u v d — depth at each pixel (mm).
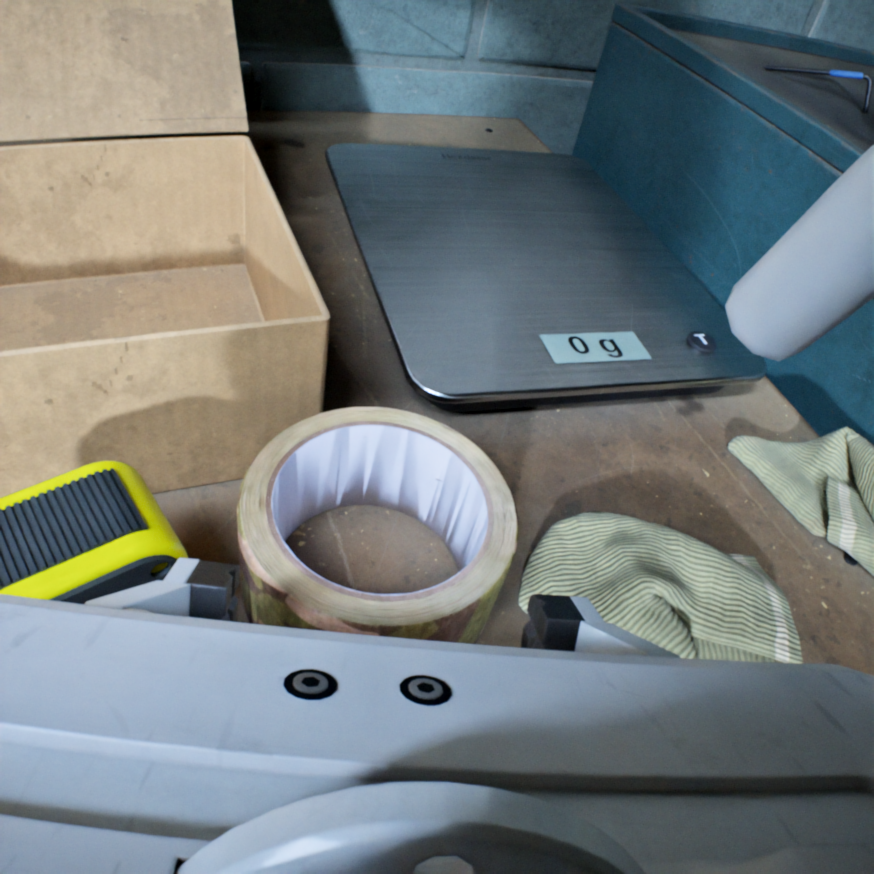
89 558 189
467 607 227
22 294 374
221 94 365
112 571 191
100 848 68
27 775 80
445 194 482
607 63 612
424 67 644
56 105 334
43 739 86
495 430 362
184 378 261
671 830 86
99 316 371
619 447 368
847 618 309
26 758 83
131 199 370
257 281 393
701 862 77
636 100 582
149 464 285
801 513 344
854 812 92
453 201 476
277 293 344
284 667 109
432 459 284
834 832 88
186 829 77
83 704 92
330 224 484
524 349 368
